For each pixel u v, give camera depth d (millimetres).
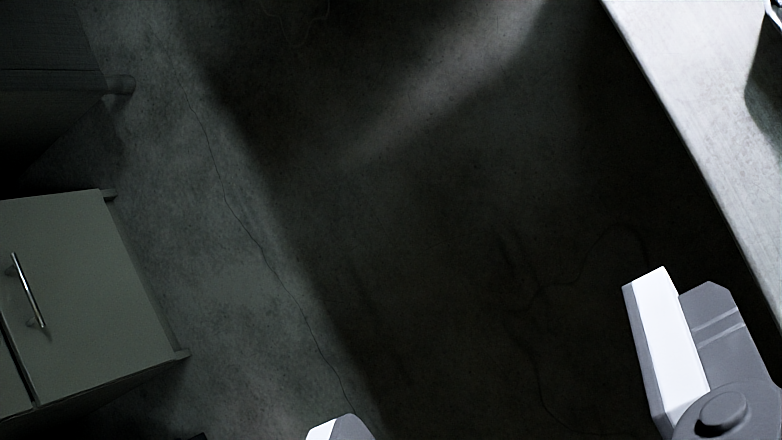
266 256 1623
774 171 379
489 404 1442
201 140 1668
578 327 1358
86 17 1790
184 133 1687
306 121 1553
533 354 1398
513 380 1418
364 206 1516
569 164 1340
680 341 99
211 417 1731
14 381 1333
